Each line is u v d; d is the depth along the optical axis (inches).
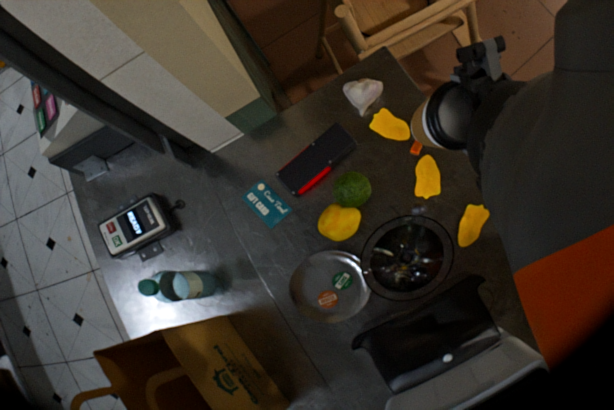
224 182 30.32
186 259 28.73
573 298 2.40
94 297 60.33
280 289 24.56
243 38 53.86
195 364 16.96
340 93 31.58
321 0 58.66
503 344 13.84
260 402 17.40
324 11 60.83
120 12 18.47
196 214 30.73
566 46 4.03
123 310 27.03
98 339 54.86
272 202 28.41
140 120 28.38
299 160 28.44
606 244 2.32
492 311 18.92
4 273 66.41
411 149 27.01
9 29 18.23
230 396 16.13
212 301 26.22
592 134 3.12
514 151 5.74
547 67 60.28
